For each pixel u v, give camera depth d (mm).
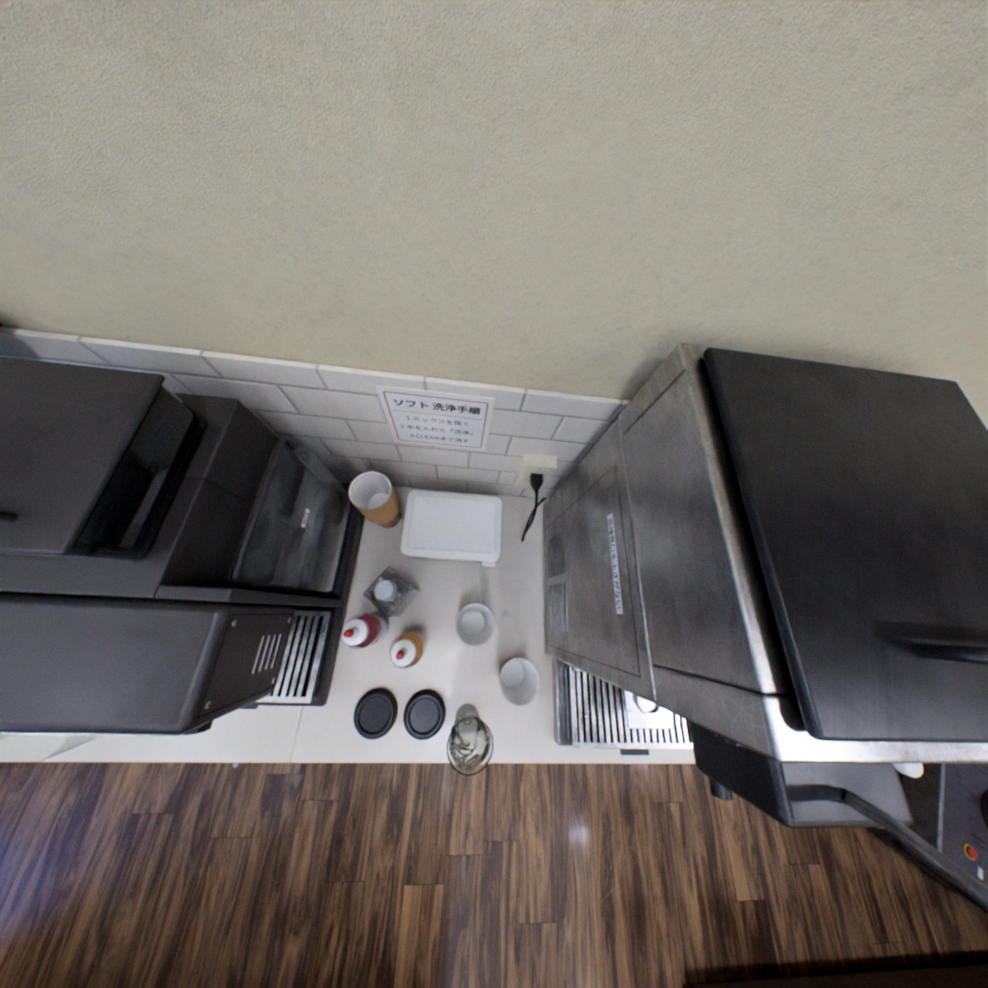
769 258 284
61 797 1161
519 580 766
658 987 1164
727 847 1341
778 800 284
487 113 209
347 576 679
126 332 396
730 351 311
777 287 308
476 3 172
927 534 257
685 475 299
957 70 185
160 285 335
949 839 1205
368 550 750
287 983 1063
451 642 699
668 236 271
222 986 1045
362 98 206
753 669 216
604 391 459
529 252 288
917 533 256
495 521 720
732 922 1254
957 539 259
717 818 1374
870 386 317
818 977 1162
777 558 232
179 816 1179
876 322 338
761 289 310
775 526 242
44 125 224
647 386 377
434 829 1251
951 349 366
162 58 194
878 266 286
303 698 578
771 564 231
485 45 184
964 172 226
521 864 1243
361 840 1214
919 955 1285
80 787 1177
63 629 304
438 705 636
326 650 635
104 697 289
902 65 184
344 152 230
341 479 791
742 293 315
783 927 1267
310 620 626
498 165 233
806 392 302
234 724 602
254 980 1057
